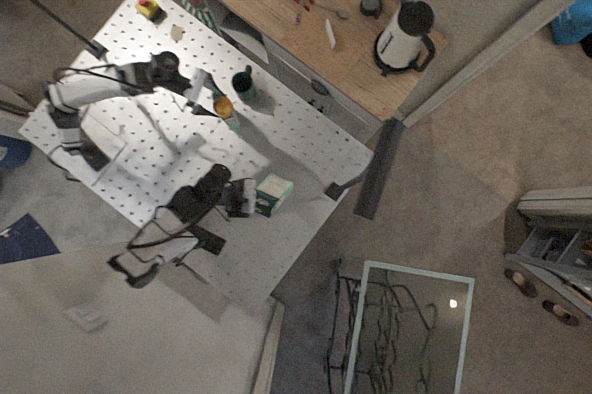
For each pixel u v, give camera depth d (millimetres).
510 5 944
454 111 2087
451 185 2058
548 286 2017
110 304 947
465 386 1981
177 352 961
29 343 668
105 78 810
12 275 795
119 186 1215
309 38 1187
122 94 836
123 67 813
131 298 1041
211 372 986
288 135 1226
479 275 2022
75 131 987
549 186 2056
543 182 2057
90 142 1195
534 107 2087
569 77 2099
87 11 2134
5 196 2060
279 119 1229
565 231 1907
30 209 2054
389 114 1173
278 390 1982
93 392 669
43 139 1227
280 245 1200
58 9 2135
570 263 1631
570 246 1637
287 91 1236
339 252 2033
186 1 1868
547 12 873
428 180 2060
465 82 1334
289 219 1206
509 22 993
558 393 1977
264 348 1327
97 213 2052
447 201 2051
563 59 2106
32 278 830
